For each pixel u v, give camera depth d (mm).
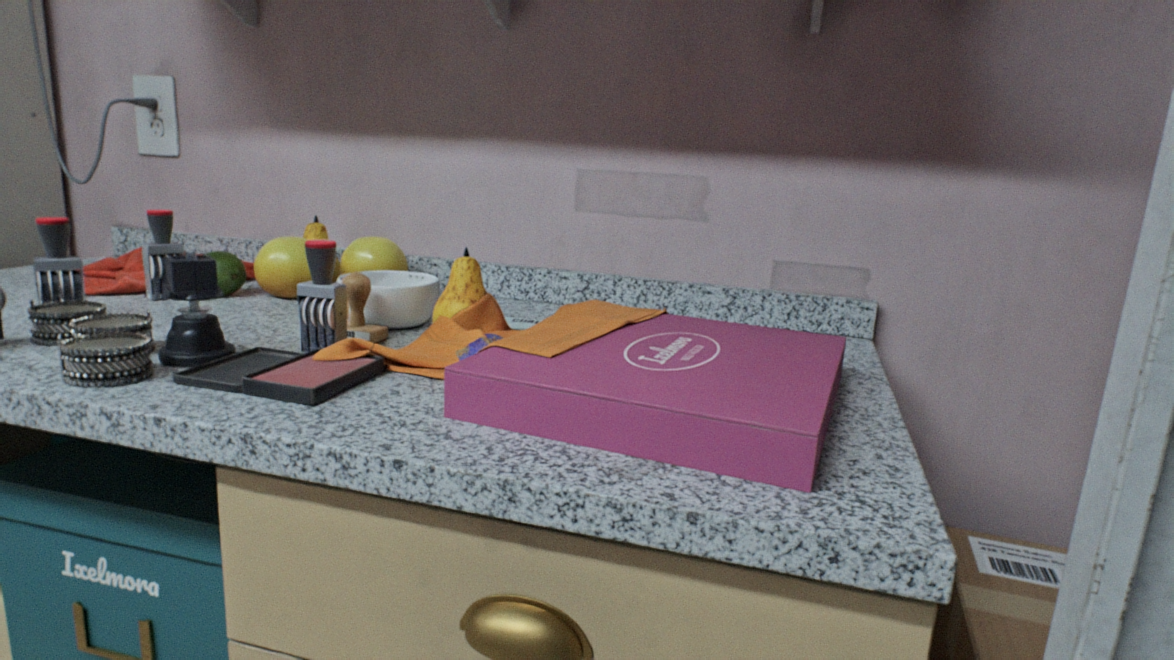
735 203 1002
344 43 1110
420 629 568
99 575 764
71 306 782
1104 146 872
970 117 904
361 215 1163
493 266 1098
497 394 576
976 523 1003
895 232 954
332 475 536
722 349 696
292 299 1014
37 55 1169
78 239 1332
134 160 1261
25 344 736
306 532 579
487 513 506
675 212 1027
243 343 783
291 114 1160
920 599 437
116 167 1275
